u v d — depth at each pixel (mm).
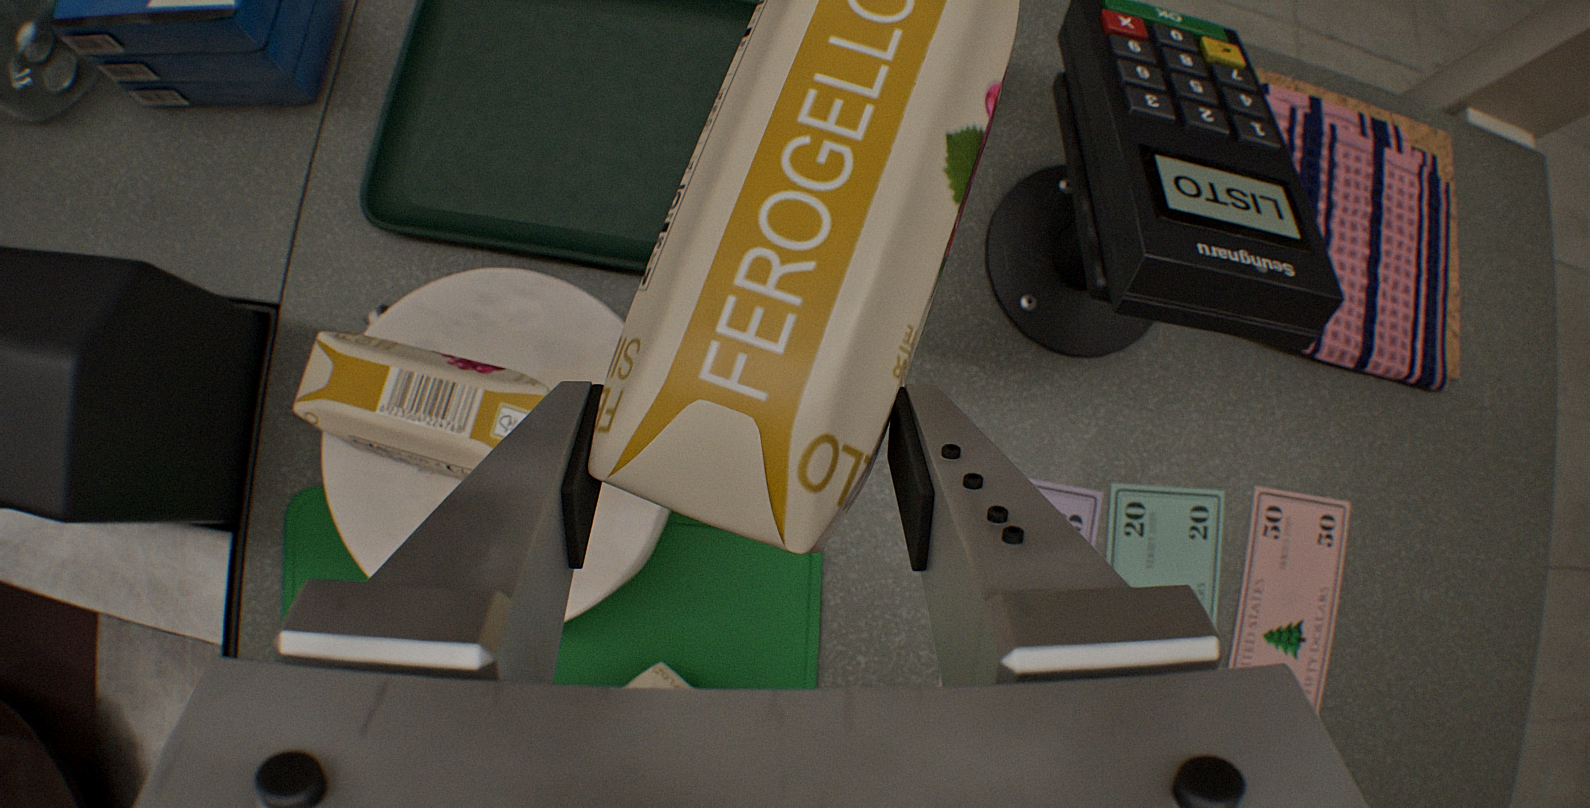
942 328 500
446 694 82
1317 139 516
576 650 467
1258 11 1603
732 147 145
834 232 142
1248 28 1597
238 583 455
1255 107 381
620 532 407
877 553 487
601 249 479
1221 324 343
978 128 150
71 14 360
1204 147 363
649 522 409
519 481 130
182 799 67
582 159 487
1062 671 95
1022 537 119
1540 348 540
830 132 144
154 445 365
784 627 477
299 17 432
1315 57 1607
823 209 142
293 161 476
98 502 321
